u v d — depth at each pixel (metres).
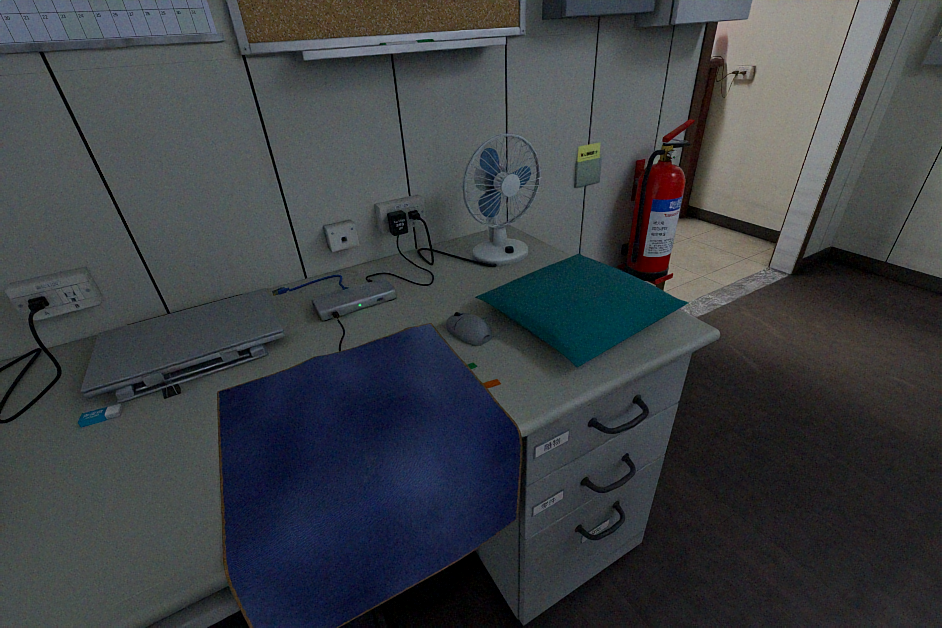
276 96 0.911
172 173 0.882
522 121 1.219
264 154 0.947
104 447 0.661
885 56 1.978
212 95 0.859
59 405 0.748
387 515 0.570
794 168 2.619
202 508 0.562
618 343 0.749
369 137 1.038
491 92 1.137
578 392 0.702
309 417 0.687
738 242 2.880
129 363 0.772
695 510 1.318
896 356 1.849
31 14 0.700
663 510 1.324
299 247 1.070
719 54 2.785
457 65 1.065
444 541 0.648
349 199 1.079
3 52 0.700
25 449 0.667
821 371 1.798
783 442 1.510
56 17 0.714
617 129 1.399
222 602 0.510
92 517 0.560
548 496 0.833
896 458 1.430
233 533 0.527
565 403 0.684
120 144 0.824
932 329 1.989
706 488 1.378
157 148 0.853
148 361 0.773
